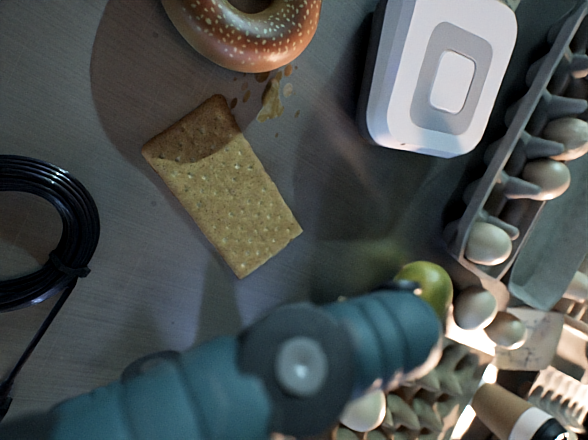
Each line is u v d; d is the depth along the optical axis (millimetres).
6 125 179
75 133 194
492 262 320
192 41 188
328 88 258
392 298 56
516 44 339
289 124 251
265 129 244
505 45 265
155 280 237
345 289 321
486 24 249
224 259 255
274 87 238
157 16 197
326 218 289
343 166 283
